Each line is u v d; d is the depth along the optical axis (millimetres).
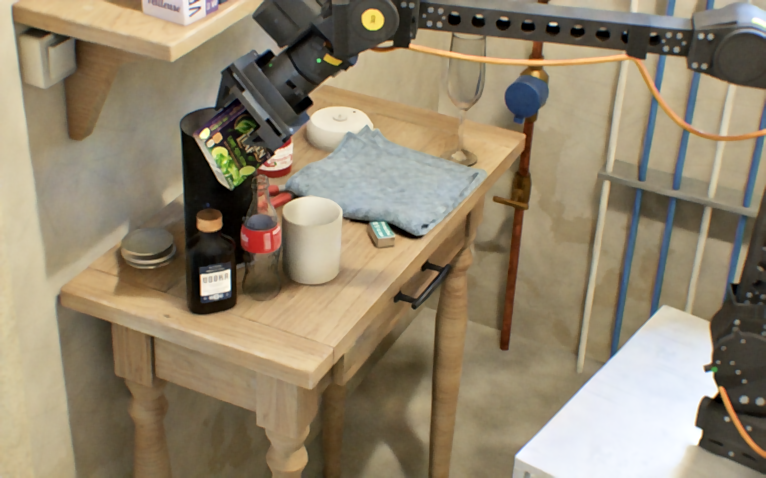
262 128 1547
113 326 1842
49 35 1595
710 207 2688
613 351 2953
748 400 1651
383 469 2724
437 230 1947
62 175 1744
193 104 1993
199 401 2273
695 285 2788
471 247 3079
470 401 2922
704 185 2724
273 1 1480
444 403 2445
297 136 2181
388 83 2650
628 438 1723
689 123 2624
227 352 1700
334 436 2622
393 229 1945
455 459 2759
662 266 2799
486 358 3057
